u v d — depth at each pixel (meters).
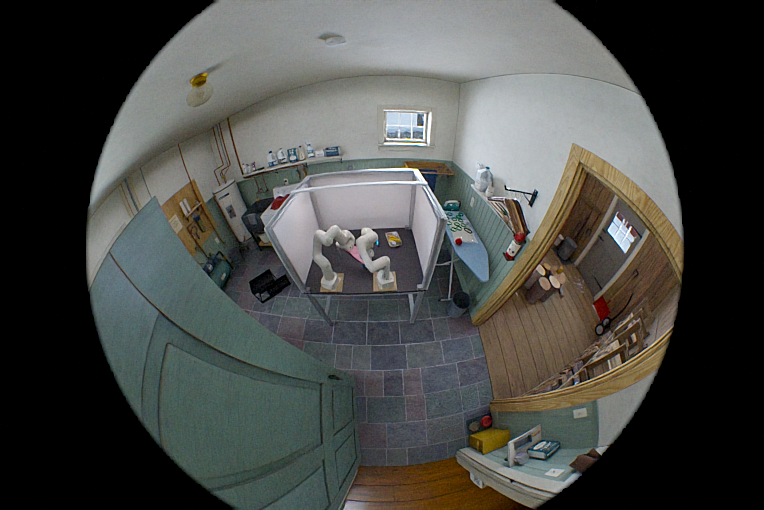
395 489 0.469
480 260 1.497
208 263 1.850
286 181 2.506
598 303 1.439
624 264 0.897
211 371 0.144
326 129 2.001
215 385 0.137
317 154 2.129
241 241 2.667
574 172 0.495
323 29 0.332
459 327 1.869
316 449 0.332
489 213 1.571
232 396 0.162
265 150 2.067
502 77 0.765
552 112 0.490
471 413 1.088
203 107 0.583
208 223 2.008
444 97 1.678
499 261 1.434
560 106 0.401
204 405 0.085
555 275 1.880
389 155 2.345
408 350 1.712
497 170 1.323
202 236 1.872
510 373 1.323
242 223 2.505
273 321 1.899
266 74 0.692
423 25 0.337
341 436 0.620
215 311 0.203
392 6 0.194
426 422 1.096
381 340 1.808
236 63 0.314
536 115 0.641
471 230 1.829
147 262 0.068
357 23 0.328
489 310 1.555
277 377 0.353
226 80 0.433
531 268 1.019
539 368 1.240
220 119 1.309
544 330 1.602
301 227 1.394
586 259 2.009
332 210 1.764
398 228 1.961
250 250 2.912
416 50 0.690
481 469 0.352
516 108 0.805
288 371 0.407
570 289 1.982
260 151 2.060
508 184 1.201
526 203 1.010
